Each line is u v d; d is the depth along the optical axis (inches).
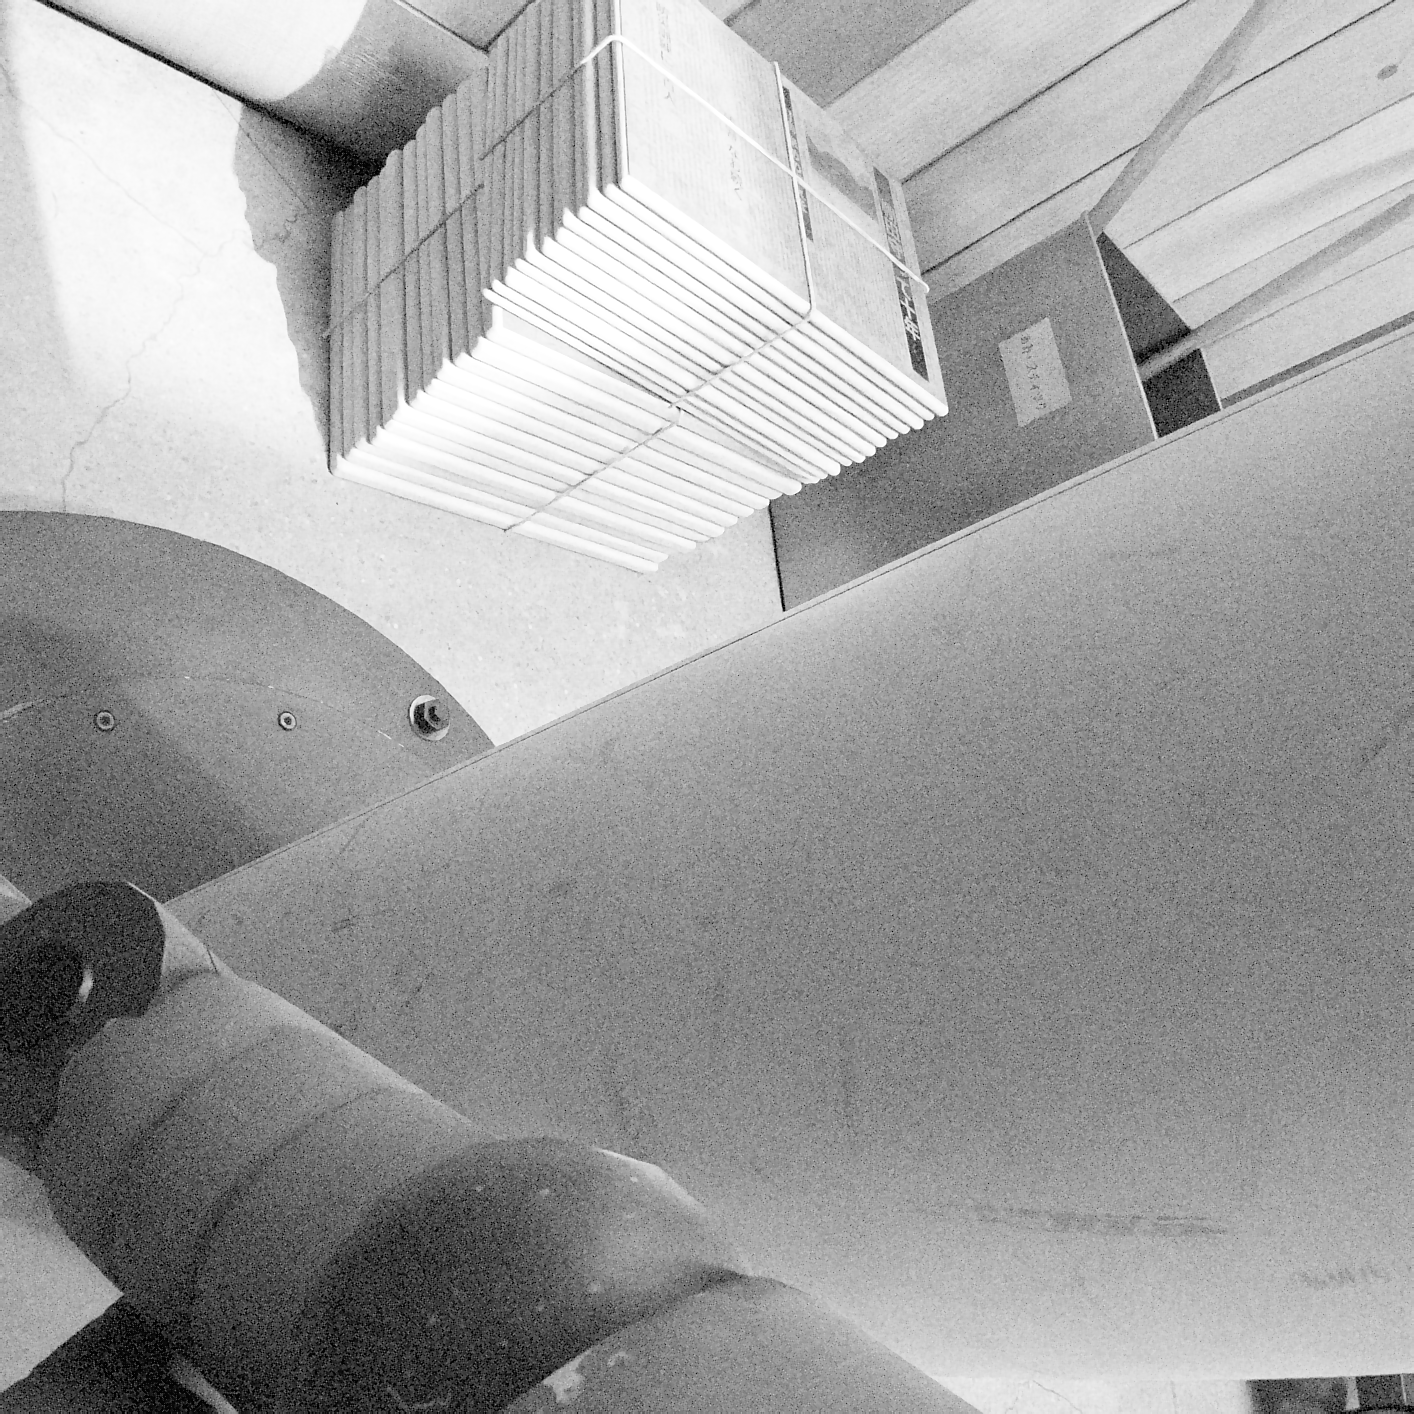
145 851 15.59
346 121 28.39
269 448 25.95
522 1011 7.52
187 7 24.55
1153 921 4.83
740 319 23.78
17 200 22.79
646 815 7.27
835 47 33.20
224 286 26.32
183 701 16.71
